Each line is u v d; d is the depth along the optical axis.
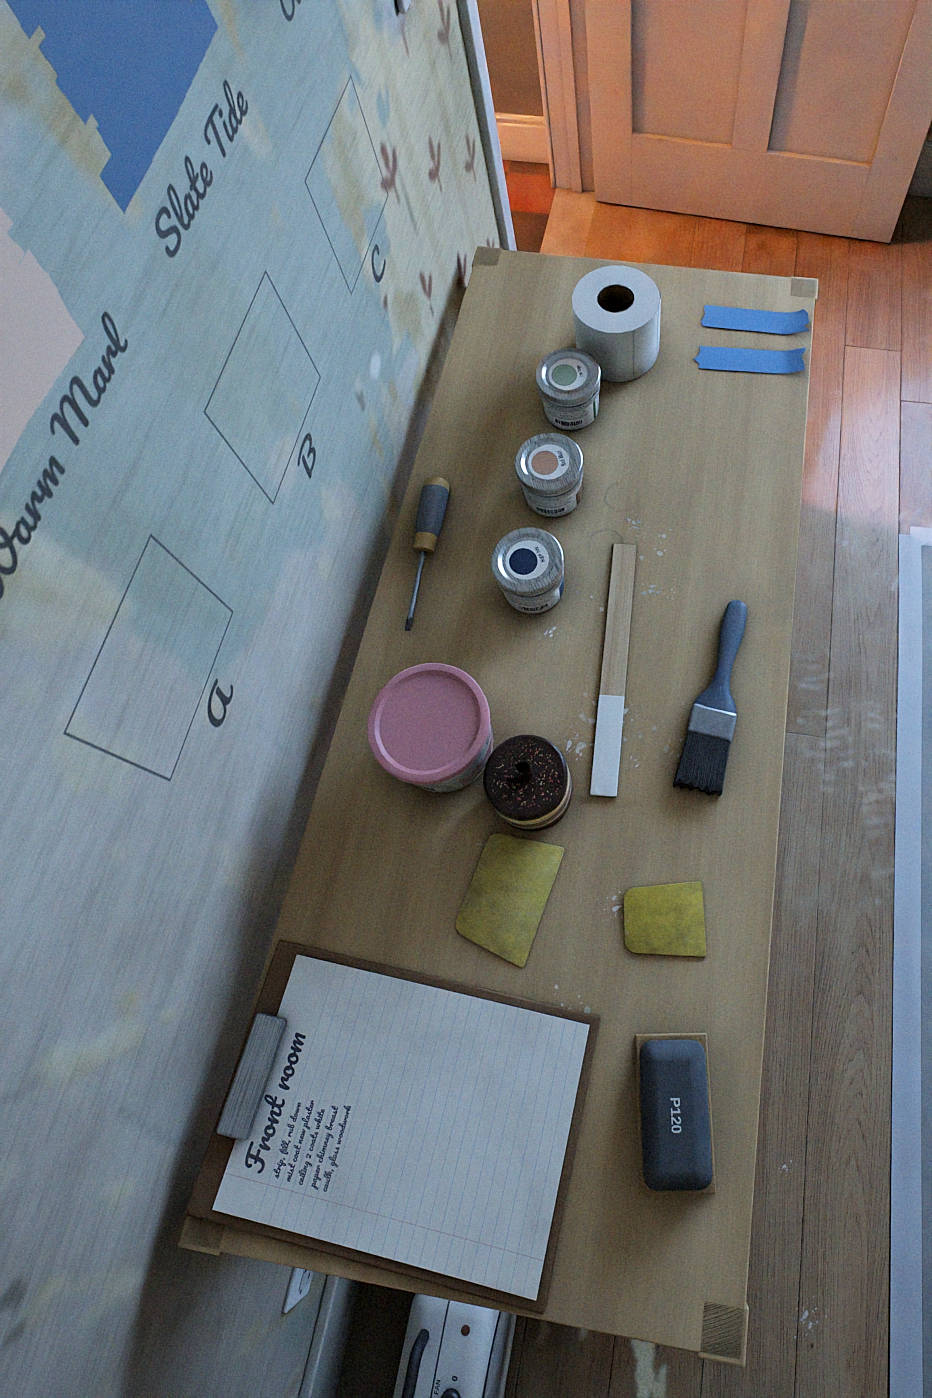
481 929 0.887
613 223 2.472
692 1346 0.741
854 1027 1.576
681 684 0.999
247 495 0.787
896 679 1.861
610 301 1.159
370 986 0.864
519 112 2.466
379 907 0.902
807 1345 1.383
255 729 0.859
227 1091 0.829
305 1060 0.838
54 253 0.526
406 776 0.867
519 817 0.865
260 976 0.943
